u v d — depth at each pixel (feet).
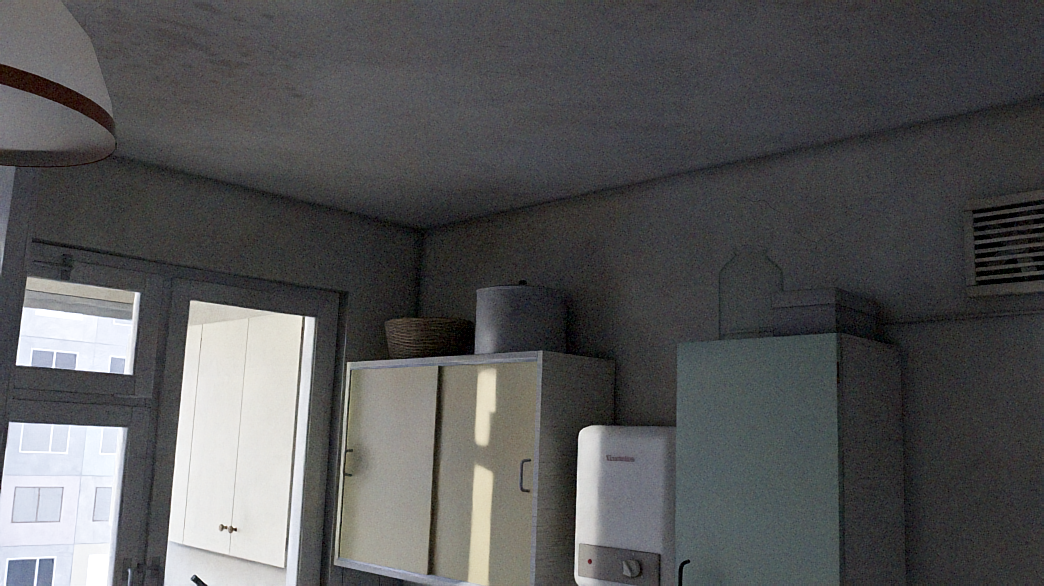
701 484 6.638
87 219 8.285
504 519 8.108
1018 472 6.078
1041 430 6.016
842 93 6.391
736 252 7.896
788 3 5.142
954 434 6.407
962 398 6.404
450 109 7.012
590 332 8.935
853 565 5.946
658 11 5.305
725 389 6.612
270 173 8.907
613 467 7.475
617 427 7.581
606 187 8.954
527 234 9.756
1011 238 6.216
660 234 8.504
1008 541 6.058
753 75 6.152
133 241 8.566
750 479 6.366
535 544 7.710
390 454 9.302
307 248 9.897
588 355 8.911
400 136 7.680
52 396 8.088
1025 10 5.087
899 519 6.495
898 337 6.791
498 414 8.352
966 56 5.711
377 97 6.817
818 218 7.393
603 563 7.380
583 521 7.614
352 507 9.628
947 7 5.100
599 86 6.453
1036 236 6.104
